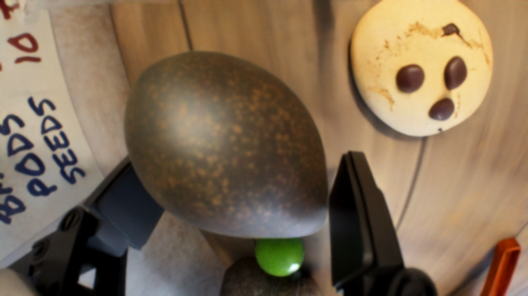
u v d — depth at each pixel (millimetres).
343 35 63
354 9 55
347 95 76
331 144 91
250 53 80
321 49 69
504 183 59
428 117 54
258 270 153
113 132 106
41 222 56
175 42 87
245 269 157
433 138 69
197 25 79
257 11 68
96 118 93
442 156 71
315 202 56
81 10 66
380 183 92
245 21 72
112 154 106
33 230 51
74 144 79
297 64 76
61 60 64
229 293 143
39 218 56
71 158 77
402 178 85
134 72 109
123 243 51
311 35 67
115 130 108
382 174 89
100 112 95
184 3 73
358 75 63
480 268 93
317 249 142
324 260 148
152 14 81
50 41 54
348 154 57
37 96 54
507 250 66
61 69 65
